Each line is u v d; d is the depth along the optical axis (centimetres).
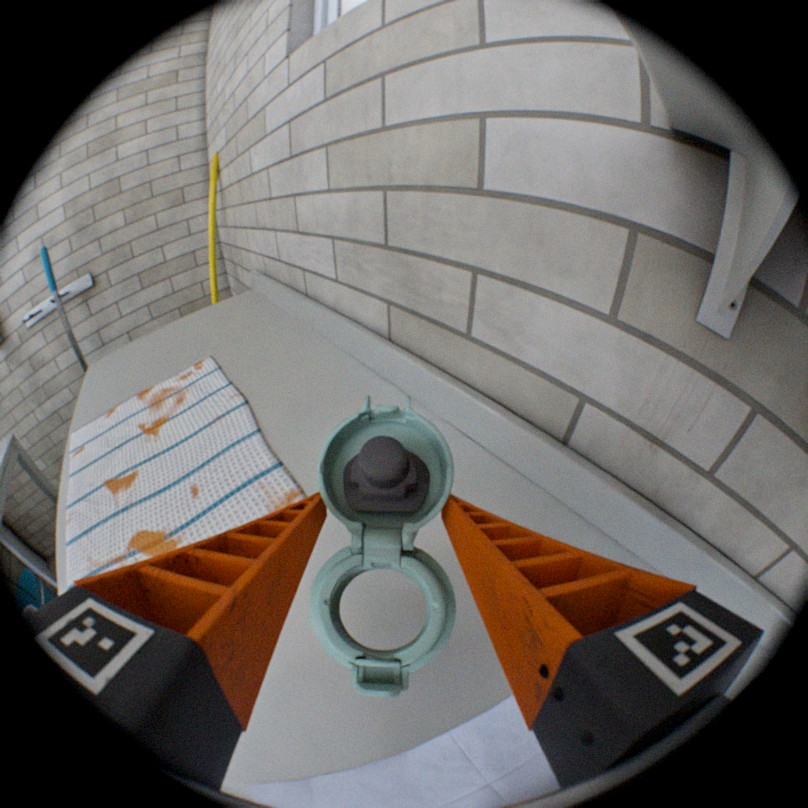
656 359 15.6
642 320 15.4
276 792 6.6
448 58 13.7
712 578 13.8
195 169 71.4
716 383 12.6
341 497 14.5
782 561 8.7
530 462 26.3
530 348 23.2
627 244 13.9
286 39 21.3
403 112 19.7
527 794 6.7
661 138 8.6
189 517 23.2
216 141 59.6
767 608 8.5
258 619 5.3
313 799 6.7
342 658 10.0
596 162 12.5
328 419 33.9
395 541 12.5
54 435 68.8
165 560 5.3
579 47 7.7
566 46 8.1
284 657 15.4
